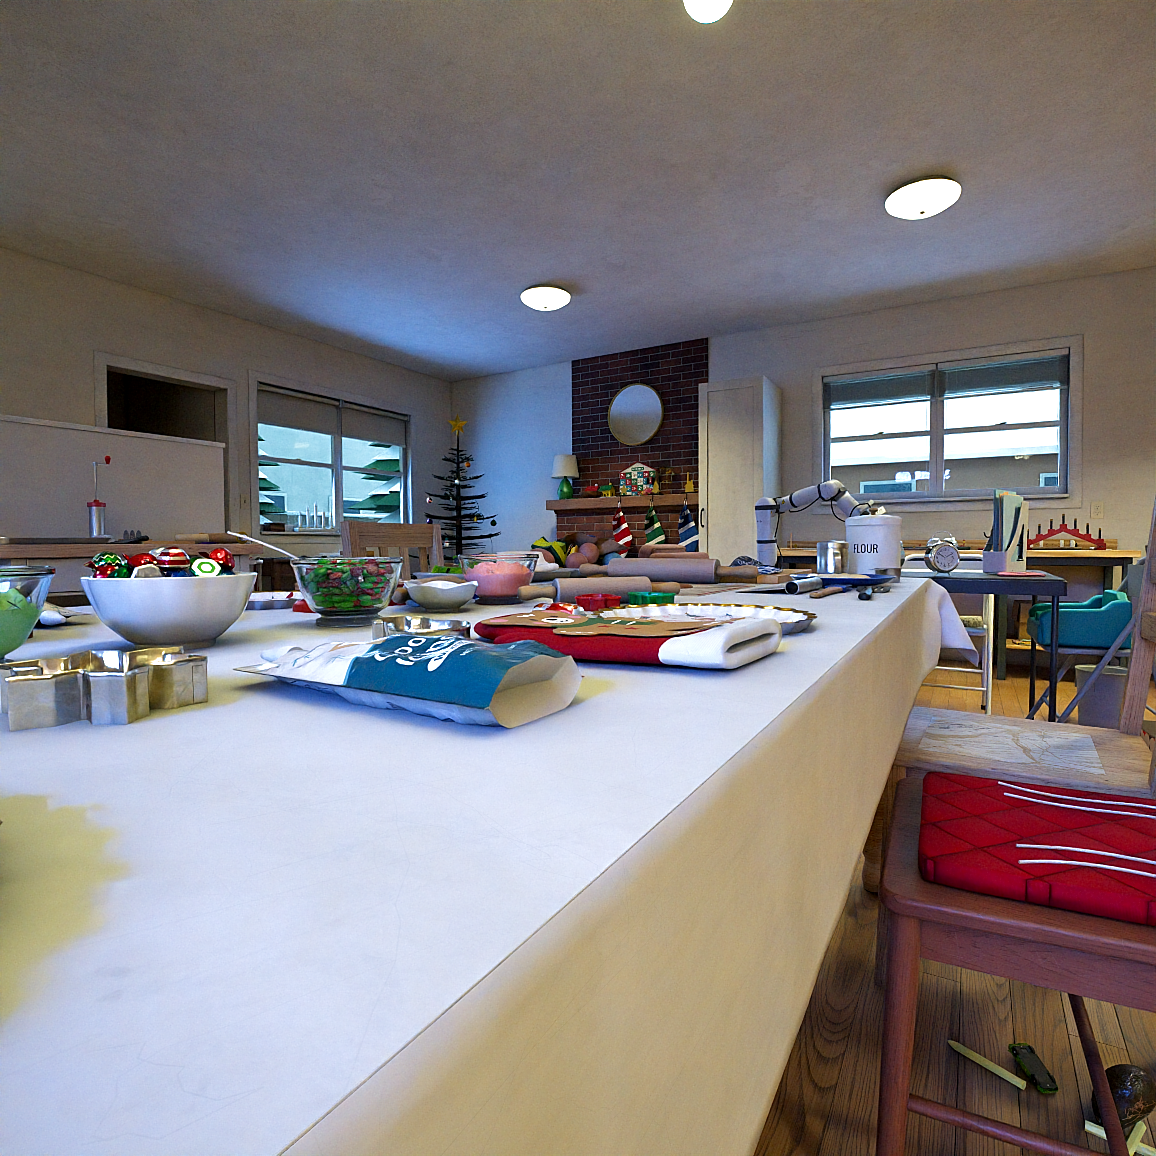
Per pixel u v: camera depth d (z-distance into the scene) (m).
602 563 1.880
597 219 3.515
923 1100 0.728
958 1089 0.985
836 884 0.478
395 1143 0.106
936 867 0.735
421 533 2.173
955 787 0.961
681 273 4.230
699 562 1.397
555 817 0.201
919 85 2.451
